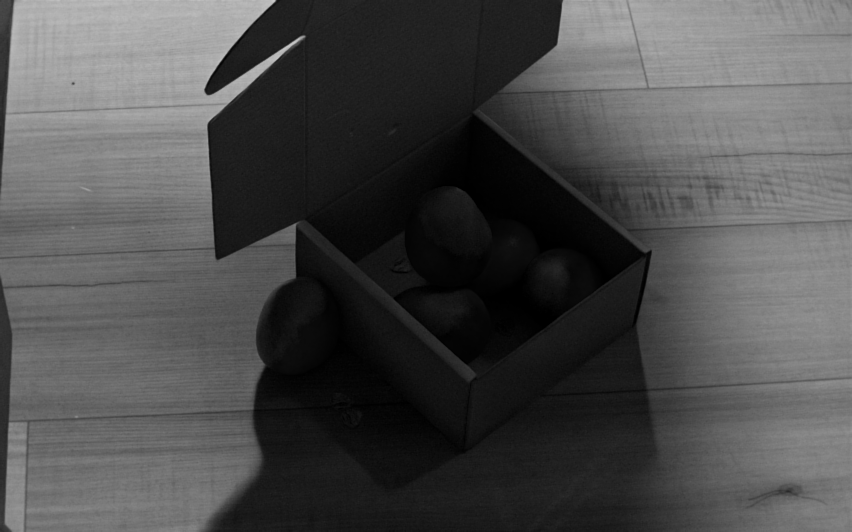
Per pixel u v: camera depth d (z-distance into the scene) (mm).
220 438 1596
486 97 1697
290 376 1640
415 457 1593
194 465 1578
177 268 1709
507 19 1637
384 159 1642
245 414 1613
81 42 1886
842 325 1700
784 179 1809
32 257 1710
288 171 1546
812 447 1615
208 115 1829
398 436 1605
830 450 1613
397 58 1557
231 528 1542
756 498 1580
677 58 1906
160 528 1538
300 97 1493
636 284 1632
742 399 1644
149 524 1540
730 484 1588
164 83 1854
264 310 1599
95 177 1774
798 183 1806
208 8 1923
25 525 1534
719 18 1946
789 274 1735
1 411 1432
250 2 1931
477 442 1601
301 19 1411
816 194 1798
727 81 1889
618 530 1556
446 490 1574
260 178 1520
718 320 1698
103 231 1733
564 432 1615
